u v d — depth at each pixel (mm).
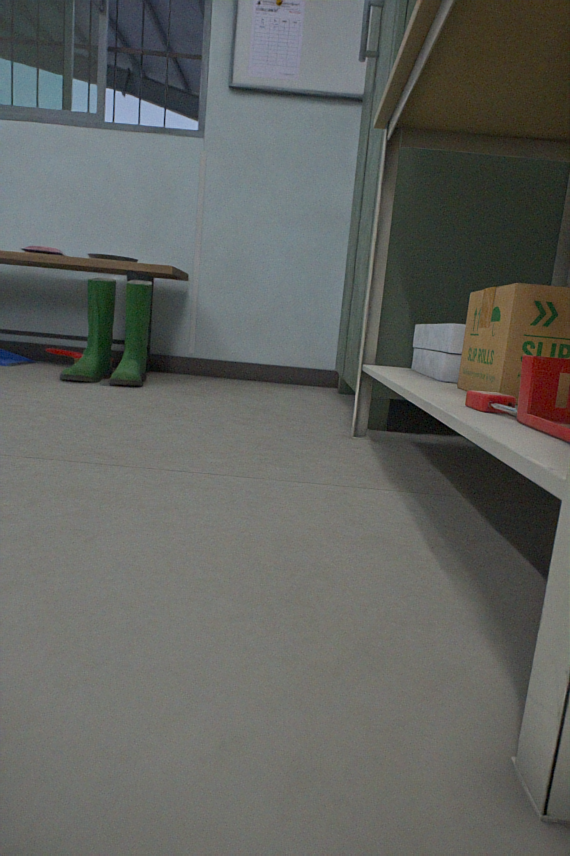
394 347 1479
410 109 1177
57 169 2409
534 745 319
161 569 567
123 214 2437
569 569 298
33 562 556
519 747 337
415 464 1147
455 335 985
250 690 392
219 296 2490
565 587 301
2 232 2457
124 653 421
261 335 2516
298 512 781
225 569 580
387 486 959
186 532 671
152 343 2529
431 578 604
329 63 2305
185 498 797
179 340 2525
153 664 411
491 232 1426
